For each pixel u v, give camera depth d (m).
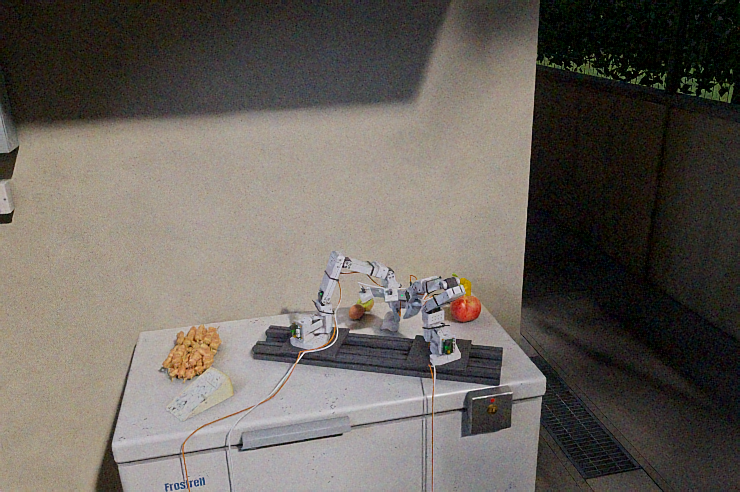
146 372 1.776
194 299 2.083
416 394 1.643
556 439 2.786
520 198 2.212
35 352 2.029
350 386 1.685
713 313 3.675
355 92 1.964
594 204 4.796
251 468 1.601
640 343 3.519
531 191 5.812
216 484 1.595
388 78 1.971
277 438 1.542
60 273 1.960
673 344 3.500
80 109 1.813
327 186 2.048
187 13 1.788
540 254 4.749
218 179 1.965
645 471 2.589
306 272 2.135
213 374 1.666
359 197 2.084
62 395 2.098
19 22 1.708
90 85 1.798
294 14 1.849
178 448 1.531
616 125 4.416
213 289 2.085
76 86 1.791
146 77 1.822
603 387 3.140
